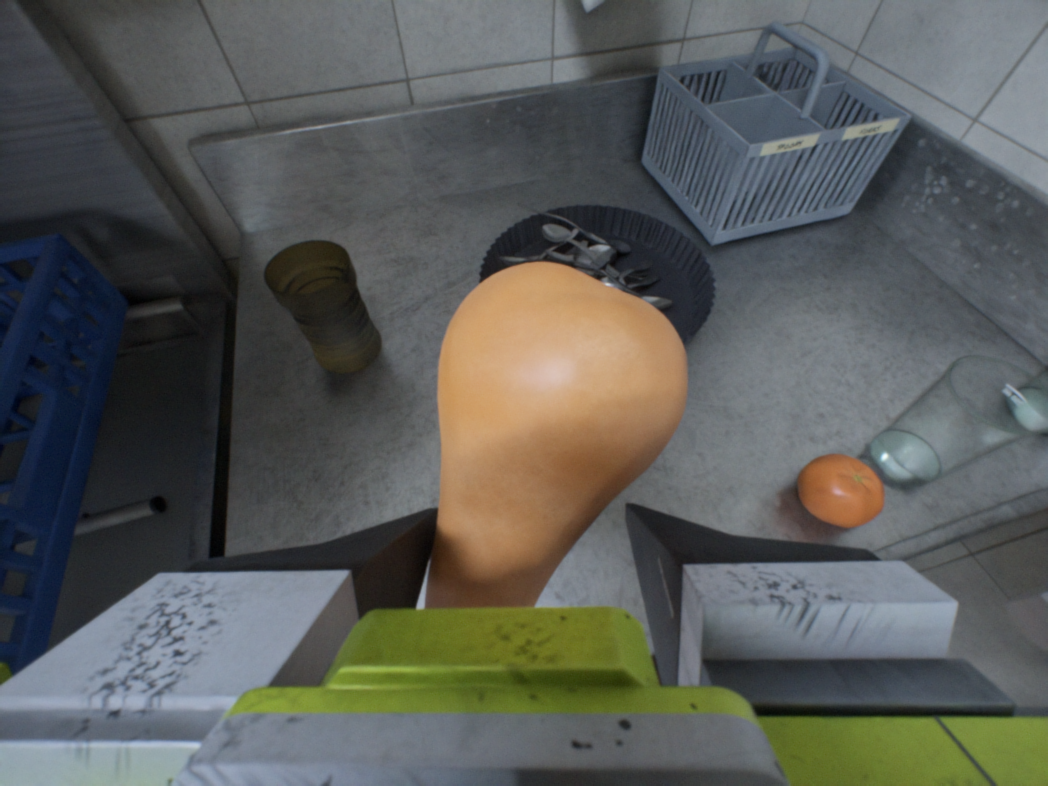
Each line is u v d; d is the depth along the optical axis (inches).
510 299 4.03
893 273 22.96
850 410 18.52
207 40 19.79
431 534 5.39
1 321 20.90
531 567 4.65
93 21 18.35
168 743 2.08
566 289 4.09
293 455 17.68
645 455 4.33
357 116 22.76
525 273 4.21
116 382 25.61
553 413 3.78
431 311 21.87
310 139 22.62
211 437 20.91
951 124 21.13
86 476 17.14
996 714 2.46
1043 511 21.61
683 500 16.49
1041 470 16.97
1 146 18.50
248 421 18.56
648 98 26.05
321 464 17.45
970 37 19.67
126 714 2.25
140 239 22.87
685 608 3.12
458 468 4.43
